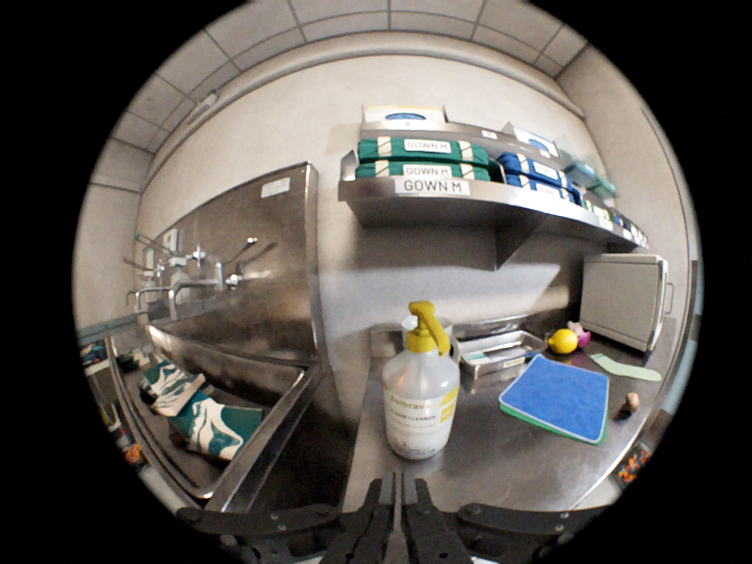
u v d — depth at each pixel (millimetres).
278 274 418
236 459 105
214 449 157
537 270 485
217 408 279
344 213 479
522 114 412
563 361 290
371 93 427
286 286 421
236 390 440
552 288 490
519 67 336
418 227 481
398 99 430
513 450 133
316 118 442
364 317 507
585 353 273
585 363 238
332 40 346
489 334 480
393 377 171
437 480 122
